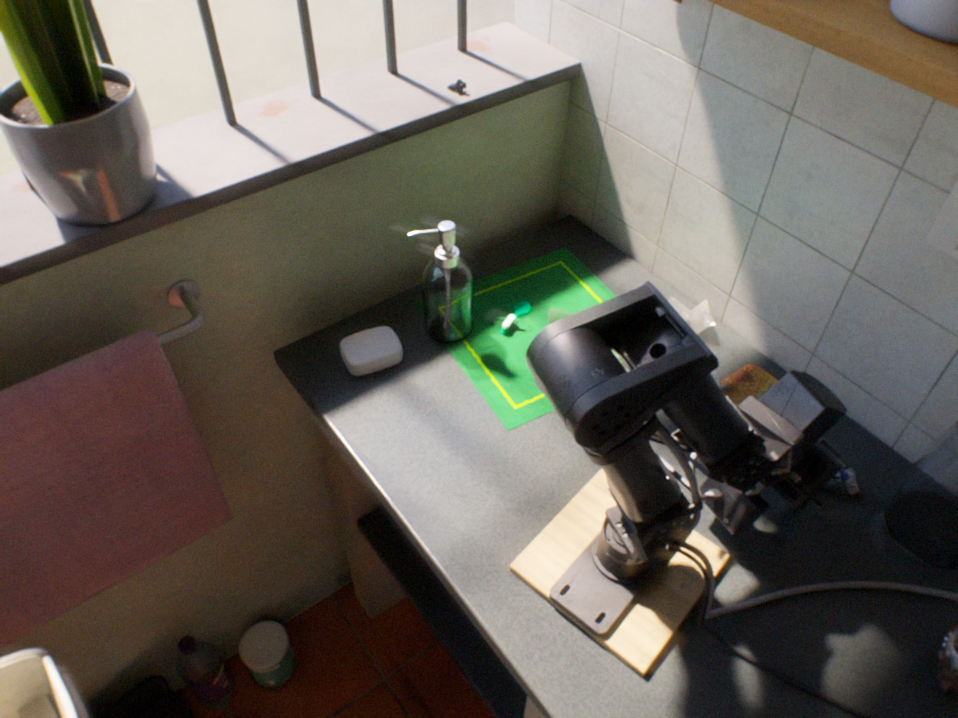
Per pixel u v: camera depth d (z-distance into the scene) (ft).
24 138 2.542
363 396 3.464
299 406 4.230
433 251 4.139
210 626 5.003
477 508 3.057
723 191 3.473
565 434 3.324
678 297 3.961
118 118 2.623
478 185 4.043
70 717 2.789
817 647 2.671
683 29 3.265
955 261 2.727
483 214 4.207
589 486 3.086
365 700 5.200
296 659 5.391
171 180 3.075
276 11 8.188
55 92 2.580
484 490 3.117
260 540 4.767
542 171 4.295
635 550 2.559
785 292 3.430
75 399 2.918
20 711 2.969
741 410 2.596
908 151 2.696
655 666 2.620
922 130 2.624
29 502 3.036
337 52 8.928
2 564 3.138
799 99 2.959
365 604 5.503
